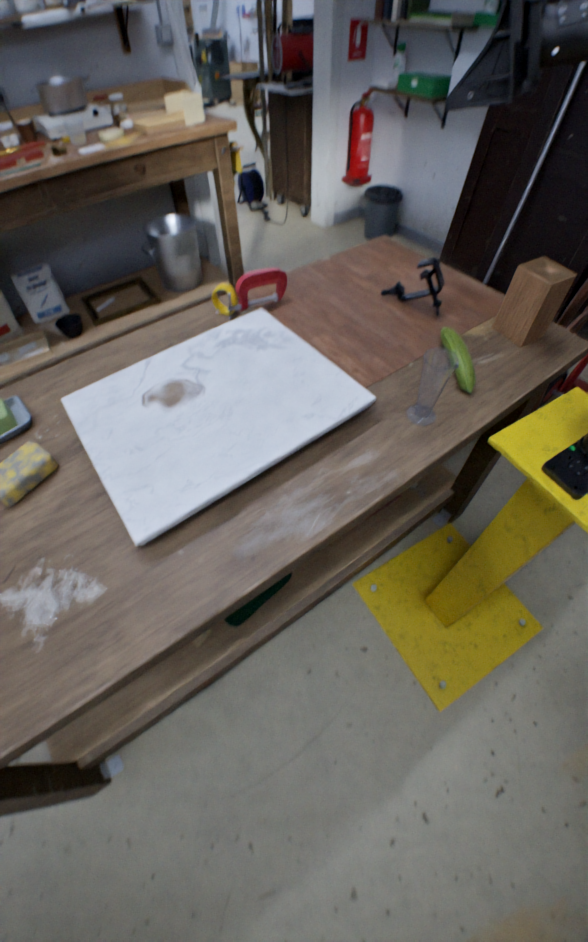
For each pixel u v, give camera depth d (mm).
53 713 416
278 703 1059
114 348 812
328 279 946
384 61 2171
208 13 5915
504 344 782
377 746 989
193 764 976
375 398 641
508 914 764
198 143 1456
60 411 705
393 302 878
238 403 641
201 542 540
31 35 1355
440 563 1275
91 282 2171
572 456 562
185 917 787
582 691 1037
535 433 603
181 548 535
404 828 881
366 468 607
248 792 937
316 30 2040
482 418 662
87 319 1906
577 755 946
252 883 826
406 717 1027
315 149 2540
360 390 651
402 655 1112
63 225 1901
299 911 792
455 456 1550
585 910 750
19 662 449
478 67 381
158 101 1713
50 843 868
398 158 2457
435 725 1012
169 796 933
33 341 1795
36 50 1397
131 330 1853
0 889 803
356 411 628
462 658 1099
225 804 923
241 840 877
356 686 1078
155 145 1344
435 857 842
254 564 519
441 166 2253
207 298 1987
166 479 554
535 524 675
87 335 1823
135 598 495
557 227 1723
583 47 333
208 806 920
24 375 1678
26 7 1197
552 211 1710
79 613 484
